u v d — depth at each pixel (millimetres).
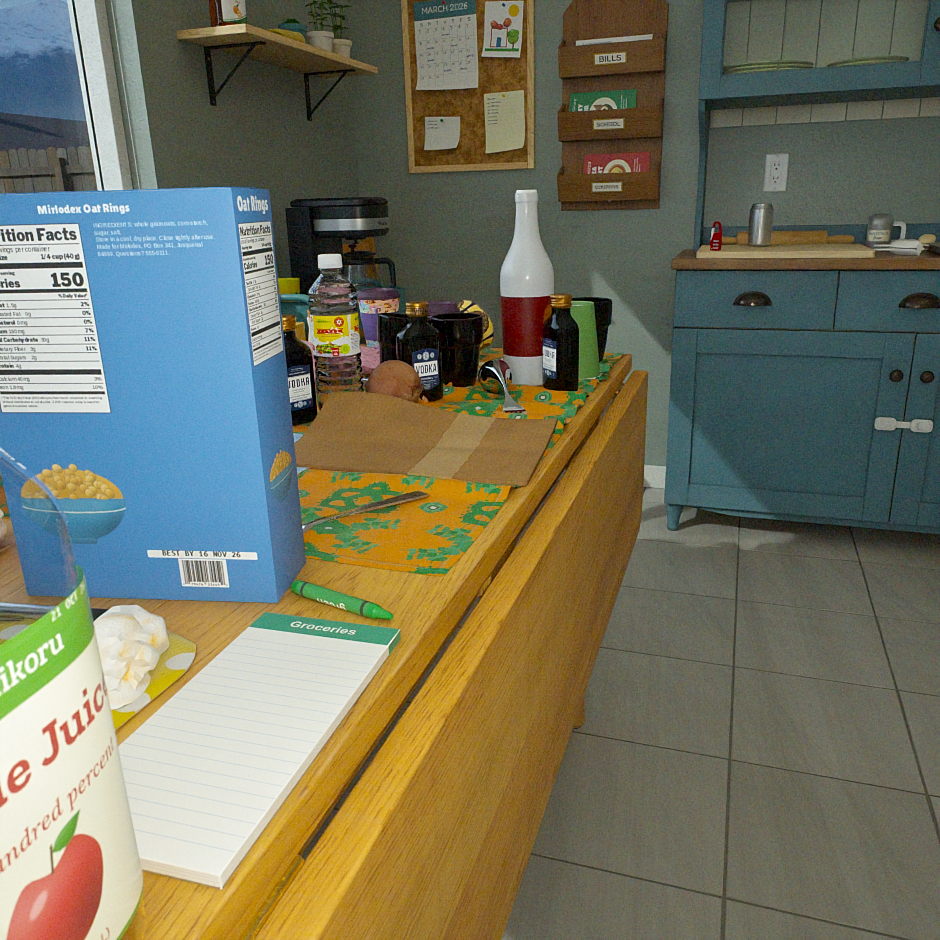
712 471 2460
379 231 2300
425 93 2794
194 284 516
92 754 273
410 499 765
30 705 244
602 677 1807
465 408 1108
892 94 2239
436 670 549
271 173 2438
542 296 1181
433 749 481
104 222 509
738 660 1859
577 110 2643
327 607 576
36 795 248
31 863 248
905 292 2142
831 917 1196
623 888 1255
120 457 560
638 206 2687
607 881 1269
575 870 1291
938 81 2068
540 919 1205
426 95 2795
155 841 356
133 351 534
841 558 2359
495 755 622
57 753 256
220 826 364
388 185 2946
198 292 517
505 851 678
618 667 1844
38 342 540
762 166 2546
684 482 2490
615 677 1806
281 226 2511
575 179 2660
